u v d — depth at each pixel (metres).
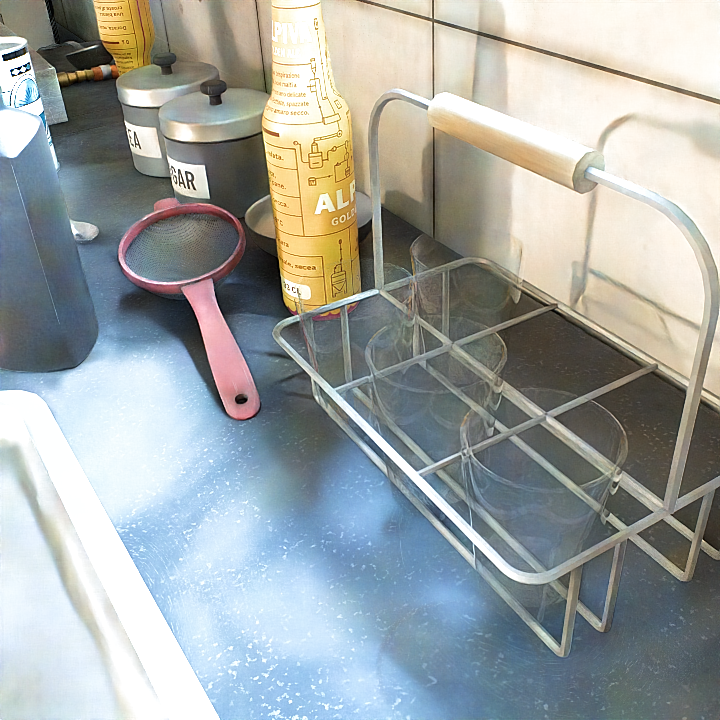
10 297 0.487
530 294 0.571
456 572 0.368
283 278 0.548
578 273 0.521
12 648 0.346
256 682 0.328
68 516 0.384
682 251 0.441
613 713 0.308
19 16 1.271
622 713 0.308
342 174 0.501
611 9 0.429
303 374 0.502
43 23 1.292
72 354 0.516
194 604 0.362
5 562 0.386
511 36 0.502
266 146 0.498
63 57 1.206
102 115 0.960
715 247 0.422
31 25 1.285
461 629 0.343
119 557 0.360
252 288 0.595
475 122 0.330
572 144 0.296
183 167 0.676
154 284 0.544
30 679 0.333
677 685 0.316
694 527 0.383
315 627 0.348
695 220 0.427
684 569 0.363
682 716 0.305
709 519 0.386
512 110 0.524
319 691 0.323
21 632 0.352
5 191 0.451
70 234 0.507
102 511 0.384
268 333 0.543
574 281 0.526
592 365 0.494
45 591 0.370
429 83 0.593
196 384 0.500
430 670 0.328
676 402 0.460
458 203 0.611
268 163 0.505
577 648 0.332
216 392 0.492
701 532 0.337
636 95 0.434
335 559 0.379
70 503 0.390
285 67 0.468
